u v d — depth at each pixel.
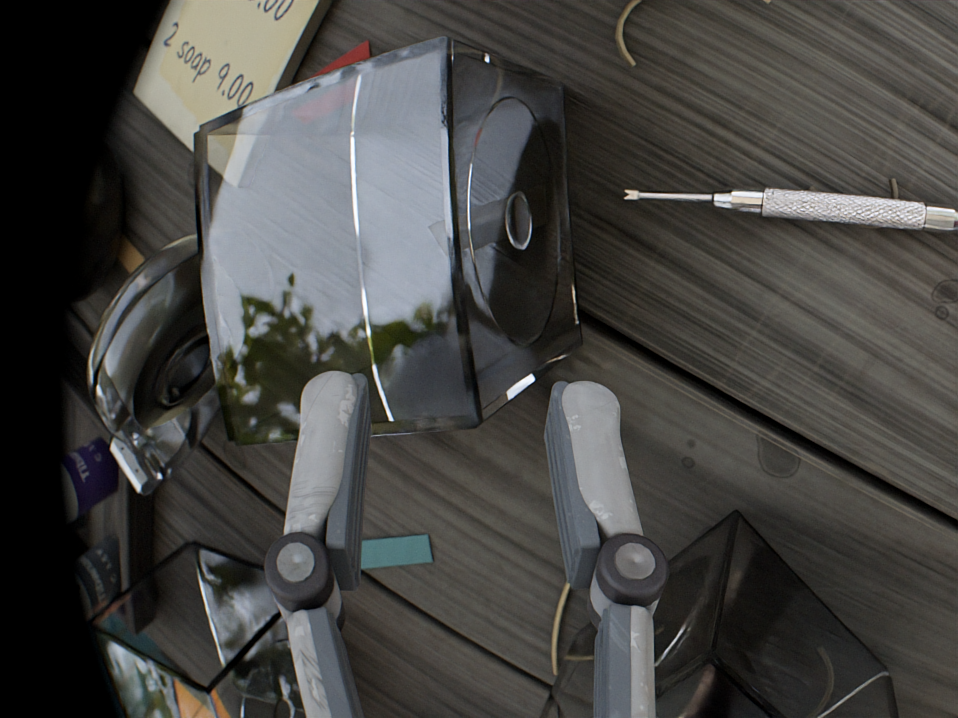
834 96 0.192
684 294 0.203
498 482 0.211
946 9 0.188
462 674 0.229
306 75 0.166
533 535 0.217
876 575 0.233
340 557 0.089
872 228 0.203
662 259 0.199
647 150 0.190
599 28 0.178
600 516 0.115
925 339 0.214
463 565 0.218
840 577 0.232
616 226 0.195
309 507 0.087
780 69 0.188
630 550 0.113
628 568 0.110
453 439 0.206
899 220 0.194
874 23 0.187
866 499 0.225
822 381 0.214
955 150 0.200
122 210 0.154
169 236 0.169
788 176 0.197
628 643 0.103
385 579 0.216
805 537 0.227
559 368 0.204
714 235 0.199
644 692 0.099
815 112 0.193
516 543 0.217
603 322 0.204
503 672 0.230
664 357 0.208
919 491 0.227
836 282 0.207
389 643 0.223
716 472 0.218
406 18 0.167
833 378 0.214
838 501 0.224
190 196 0.167
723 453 0.217
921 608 0.238
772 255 0.203
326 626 0.078
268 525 0.205
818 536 0.227
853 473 0.226
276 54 0.154
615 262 0.198
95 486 0.160
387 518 0.210
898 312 0.211
